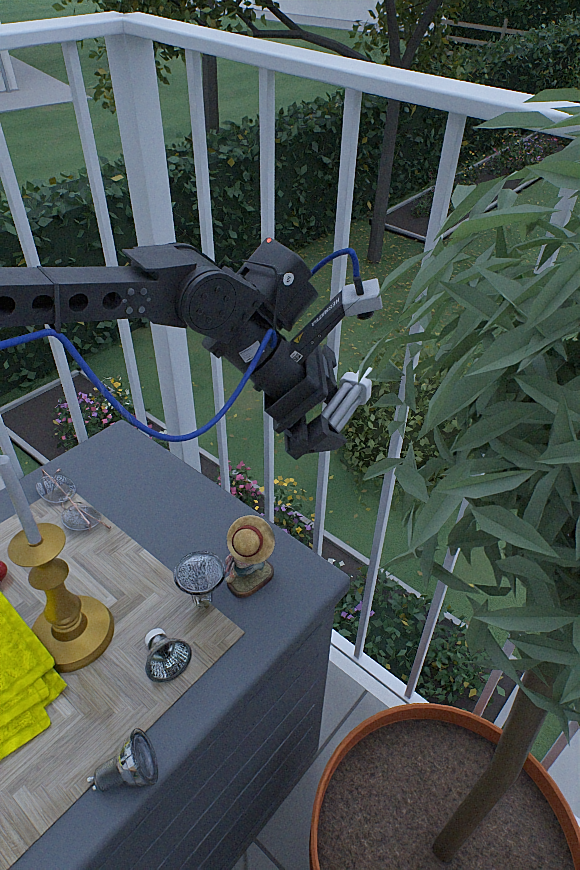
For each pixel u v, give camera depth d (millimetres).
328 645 857
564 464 274
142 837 638
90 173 779
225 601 724
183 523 809
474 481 242
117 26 706
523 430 300
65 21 677
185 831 733
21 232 741
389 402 359
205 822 777
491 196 316
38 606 711
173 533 796
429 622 929
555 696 299
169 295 528
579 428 250
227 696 641
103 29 695
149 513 820
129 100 765
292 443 630
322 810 803
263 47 615
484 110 498
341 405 693
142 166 812
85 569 749
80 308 505
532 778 840
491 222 229
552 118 470
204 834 796
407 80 532
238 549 672
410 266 296
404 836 785
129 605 714
